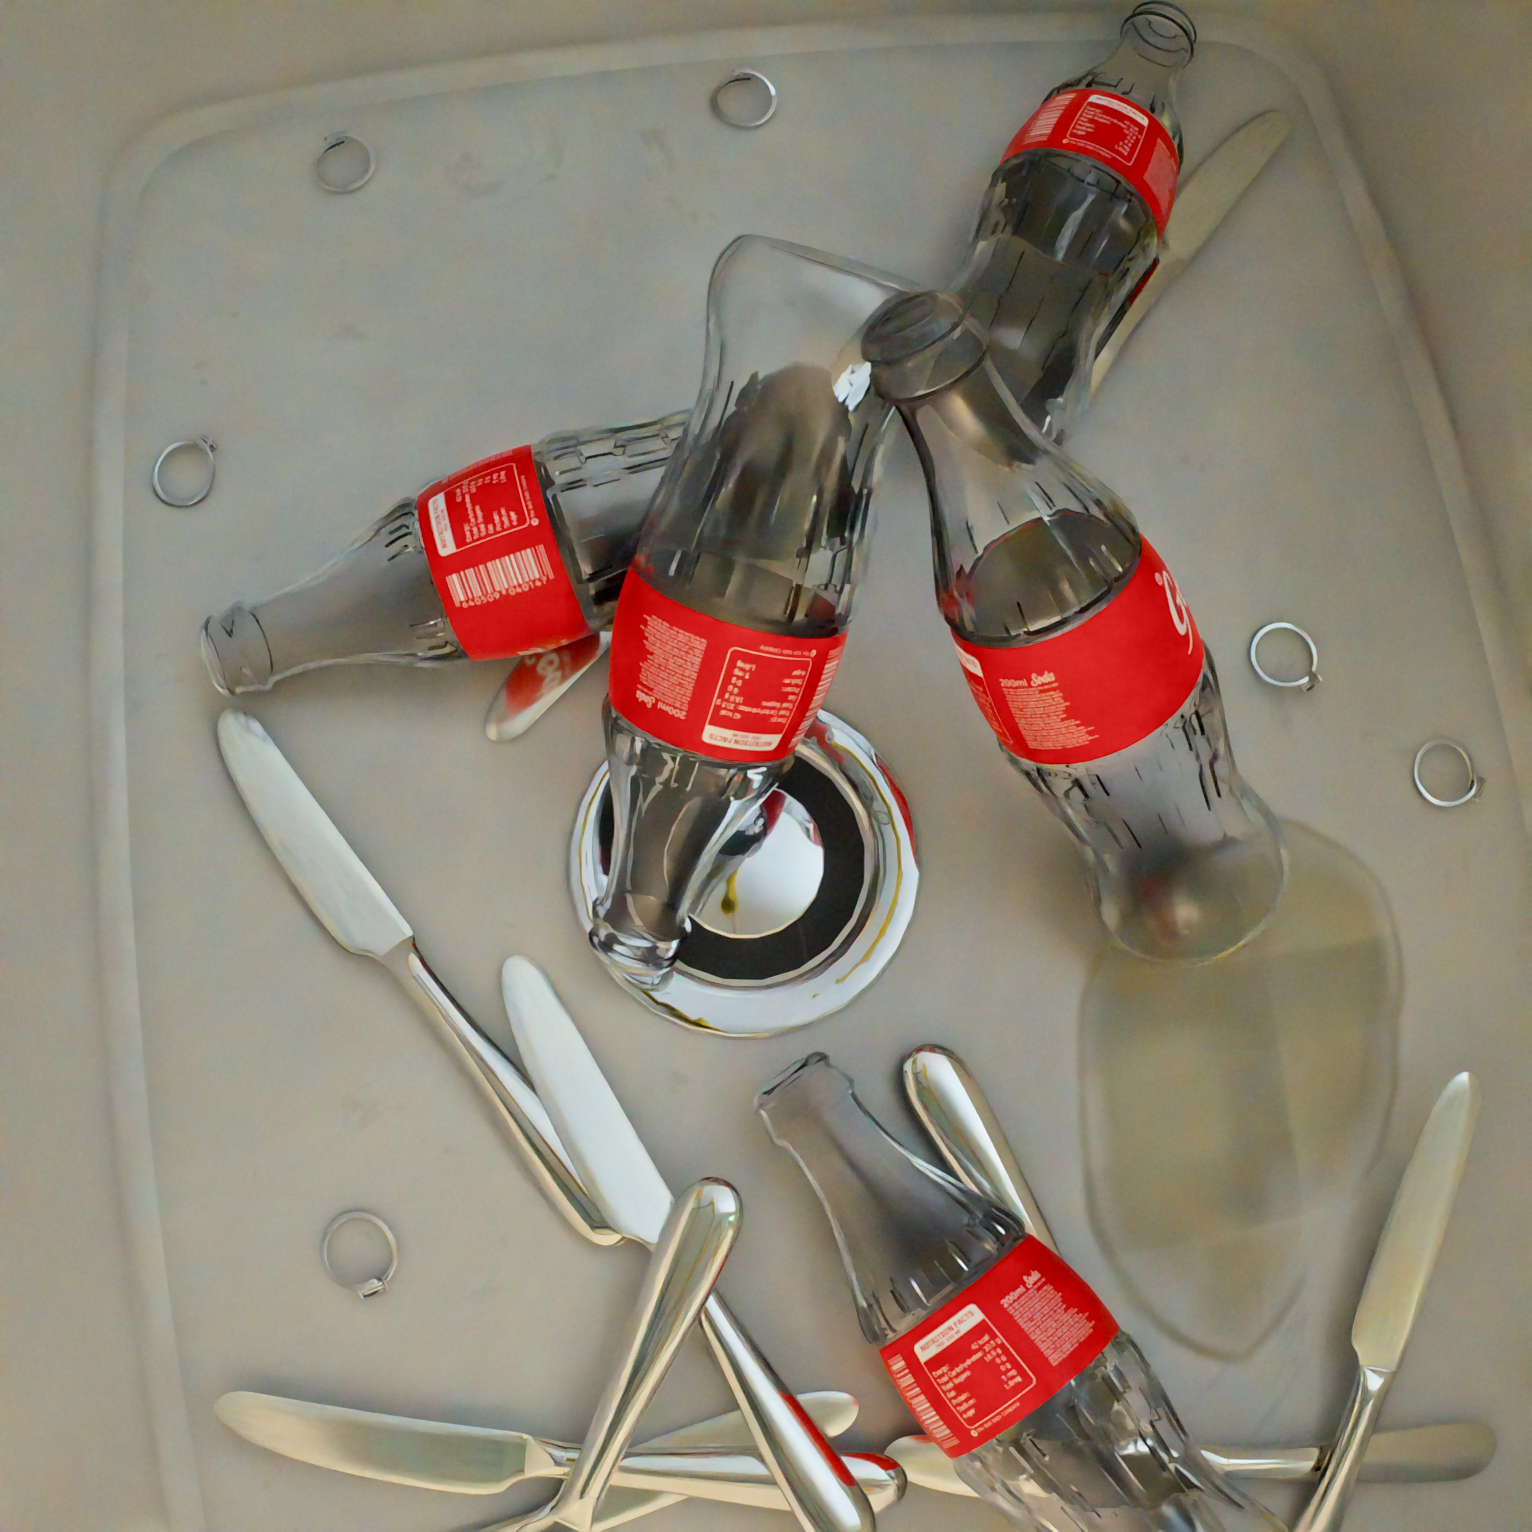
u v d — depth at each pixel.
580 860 0.393
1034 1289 0.327
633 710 0.337
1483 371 0.403
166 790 0.397
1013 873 0.396
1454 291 0.410
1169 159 0.405
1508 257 0.378
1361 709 0.409
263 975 0.386
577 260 0.437
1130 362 0.433
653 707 0.333
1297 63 0.462
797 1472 0.344
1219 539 0.420
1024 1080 0.383
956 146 0.450
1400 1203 0.357
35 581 0.369
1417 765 0.403
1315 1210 0.375
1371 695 0.410
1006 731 0.327
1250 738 0.406
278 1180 0.373
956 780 0.402
